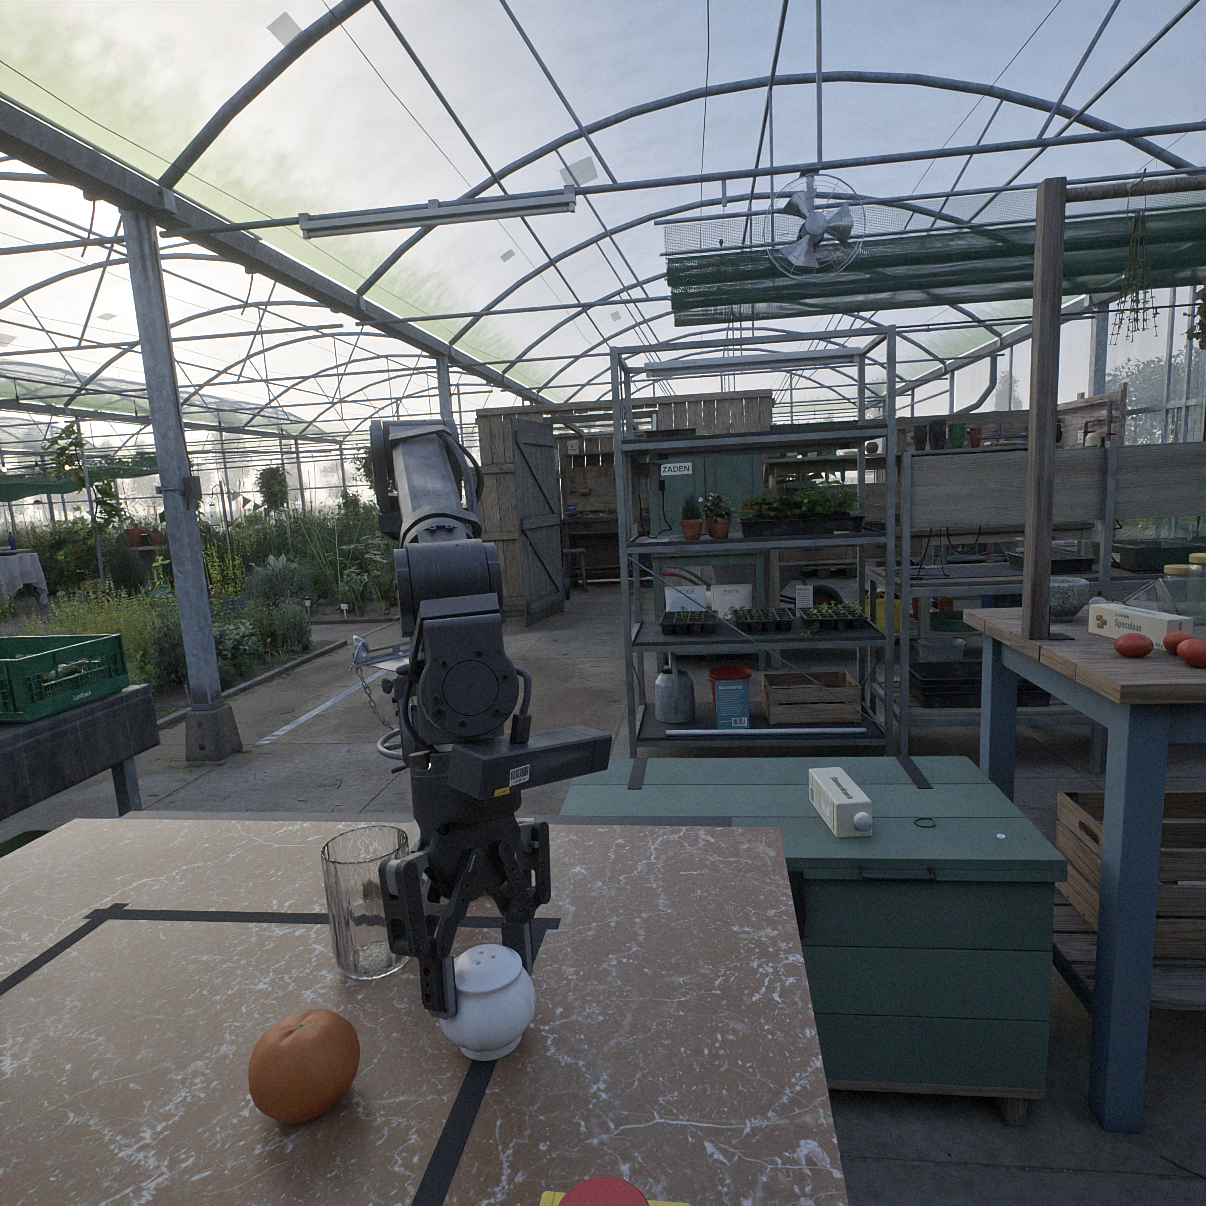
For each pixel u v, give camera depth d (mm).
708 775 1788
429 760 522
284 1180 417
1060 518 2934
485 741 467
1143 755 1297
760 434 2989
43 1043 535
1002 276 3687
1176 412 5657
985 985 1391
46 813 3221
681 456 3309
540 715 4244
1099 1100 1433
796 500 3275
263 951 632
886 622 3050
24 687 1719
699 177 3140
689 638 3280
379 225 3333
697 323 4366
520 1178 410
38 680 1744
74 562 10996
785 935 615
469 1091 471
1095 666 1363
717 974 571
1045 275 1481
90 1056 520
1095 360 6644
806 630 3179
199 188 3629
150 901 723
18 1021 560
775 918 640
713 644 3150
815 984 1432
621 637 6330
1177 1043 1624
